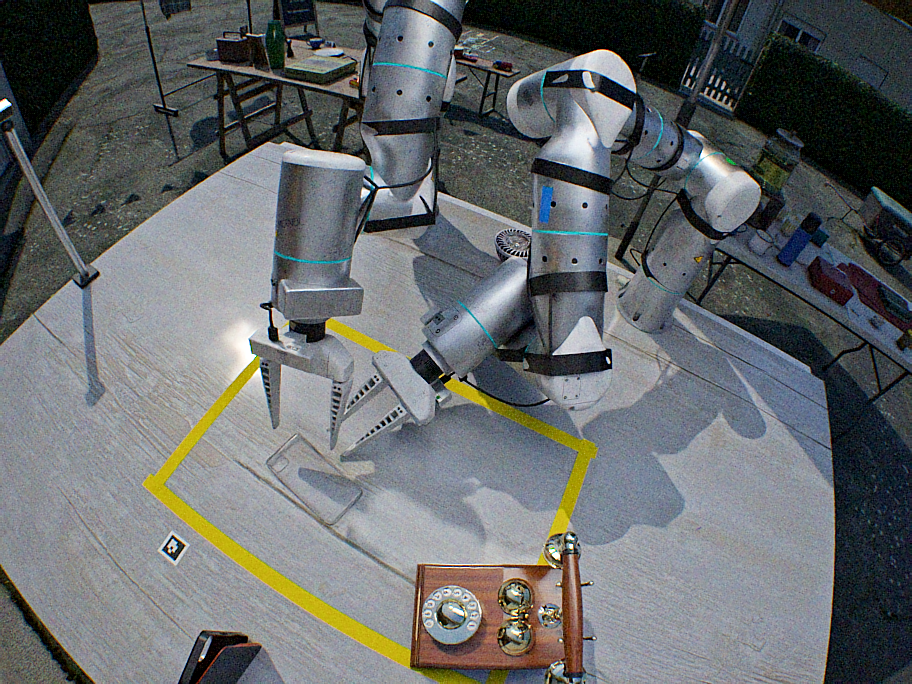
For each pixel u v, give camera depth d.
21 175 2.462
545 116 0.529
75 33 3.775
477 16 6.479
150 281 0.845
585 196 0.494
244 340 0.790
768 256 1.571
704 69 1.482
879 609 1.332
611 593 0.599
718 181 0.659
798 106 4.953
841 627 1.290
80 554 0.489
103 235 2.115
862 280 1.651
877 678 1.118
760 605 0.593
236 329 0.803
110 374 0.691
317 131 3.088
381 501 0.648
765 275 1.578
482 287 0.636
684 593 0.604
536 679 0.509
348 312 0.494
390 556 0.598
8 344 0.674
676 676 0.517
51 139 2.856
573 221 0.503
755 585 0.616
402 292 0.922
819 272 1.472
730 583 0.618
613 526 0.669
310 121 2.966
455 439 0.733
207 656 0.385
